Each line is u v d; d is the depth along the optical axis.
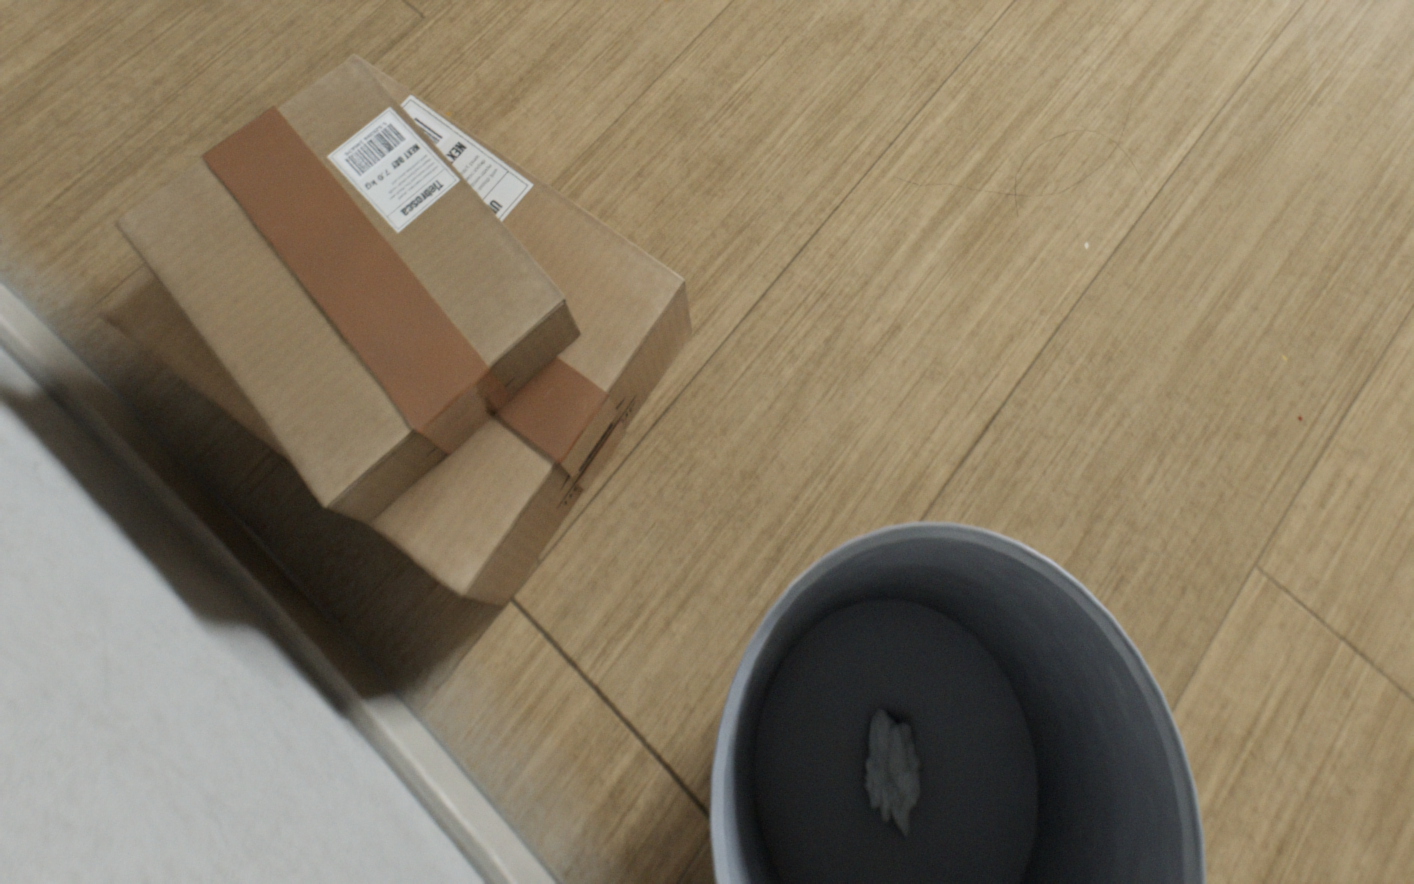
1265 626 0.925
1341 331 1.017
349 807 0.682
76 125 1.065
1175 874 0.652
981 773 0.877
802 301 1.013
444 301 0.768
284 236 0.782
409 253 0.780
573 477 0.883
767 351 0.995
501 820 0.858
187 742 0.581
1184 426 0.981
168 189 0.795
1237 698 0.906
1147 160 1.075
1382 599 0.936
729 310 1.008
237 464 0.953
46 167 1.049
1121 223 1.050
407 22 1.114
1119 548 0.942
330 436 0.733
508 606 0.915
